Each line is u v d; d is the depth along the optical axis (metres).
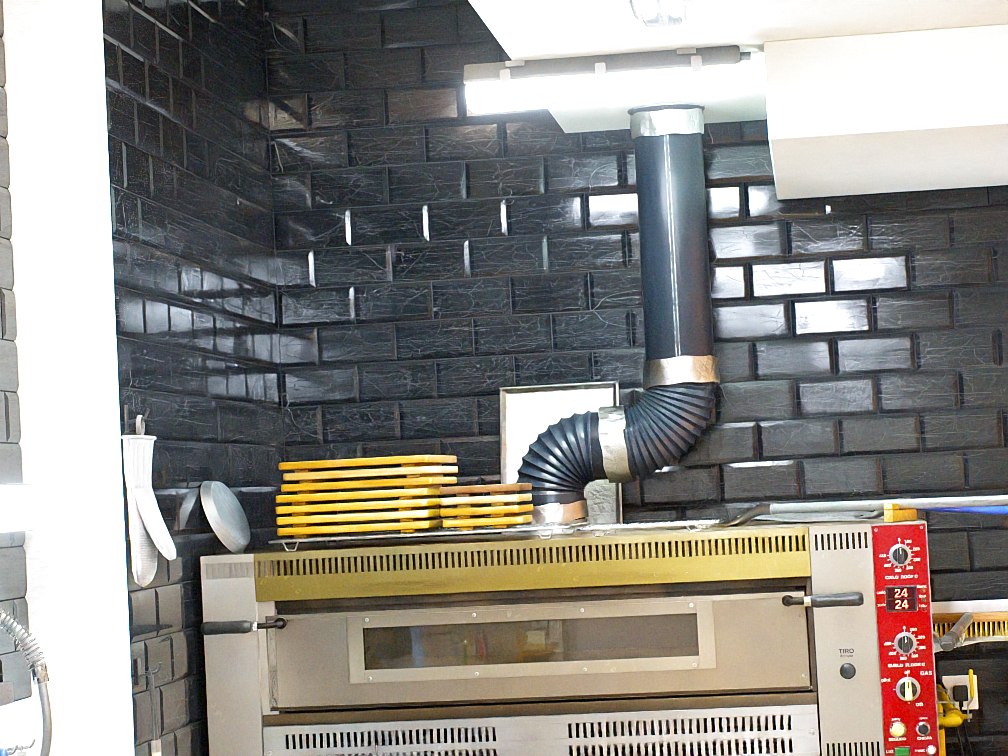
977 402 6.217
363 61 6.445
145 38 5.277
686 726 5.260
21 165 4.956
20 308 4.944
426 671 5.351
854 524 5.267
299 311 6.438
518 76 5.236
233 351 5.921
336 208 6.442
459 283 6.390
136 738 4.910
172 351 5.352
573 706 5.305
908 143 5.341
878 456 6.244
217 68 5.924
